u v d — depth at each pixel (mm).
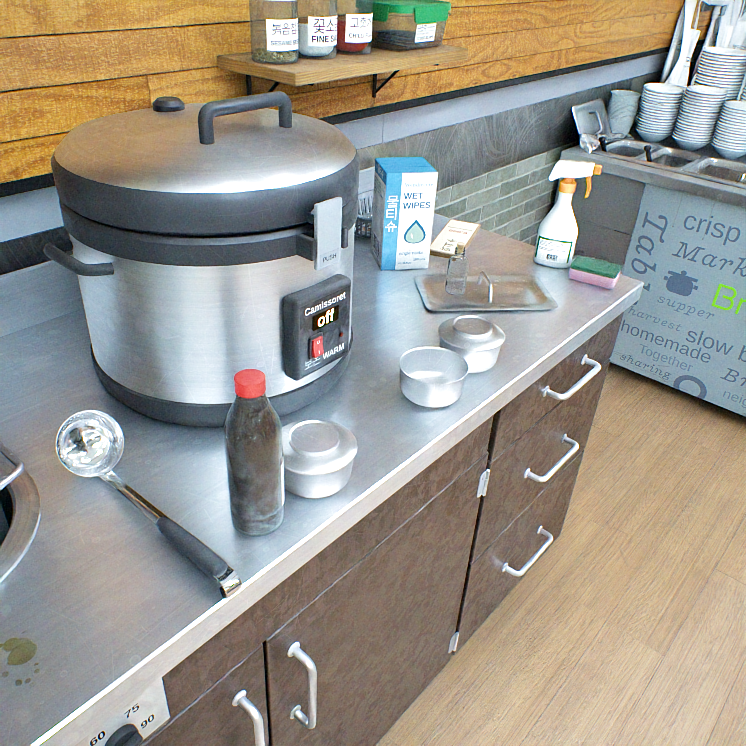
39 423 949
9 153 1048
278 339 905
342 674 1079
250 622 806
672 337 2511
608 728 1501
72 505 821
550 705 1539
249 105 847
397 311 1278
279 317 889
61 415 967
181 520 809
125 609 702
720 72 2537
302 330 889
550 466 1511
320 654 987
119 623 688
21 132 1050
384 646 1171
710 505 2115
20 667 643
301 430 849
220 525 806
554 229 1436
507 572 1588
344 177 872
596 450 2317
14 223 1130
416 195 1349
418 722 1492
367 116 1625
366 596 1030
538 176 2501
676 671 1627
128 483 858
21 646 661
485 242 1584
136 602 710
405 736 1465
